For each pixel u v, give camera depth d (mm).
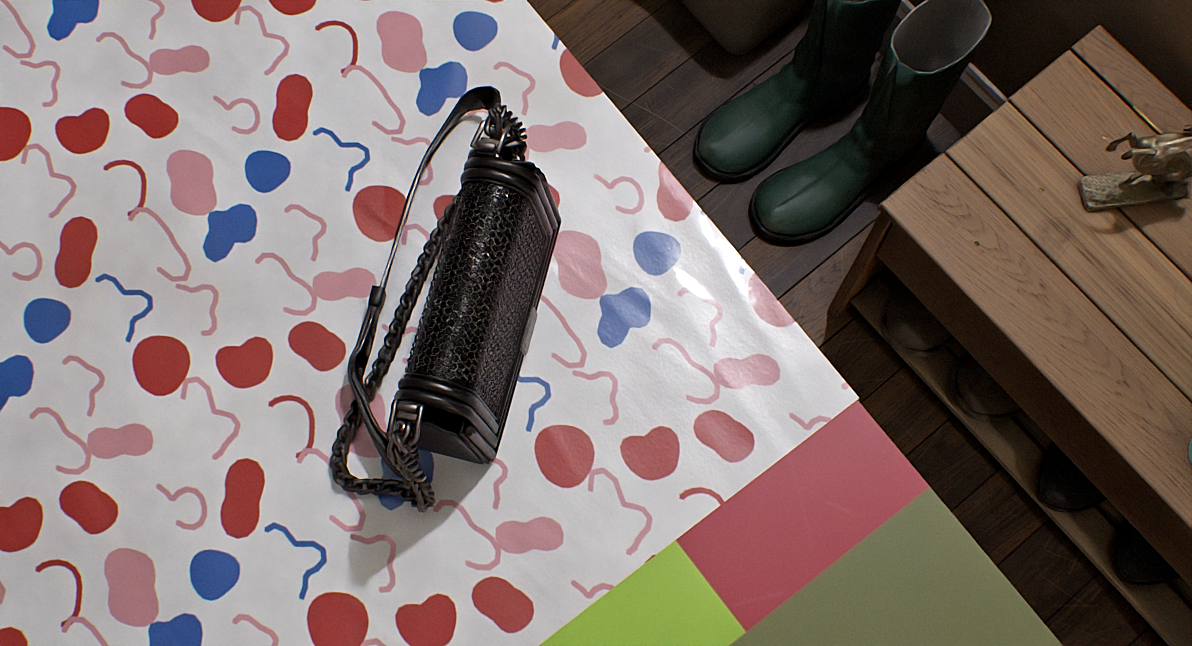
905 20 1547
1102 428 1297
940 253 1352
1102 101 1397
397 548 939
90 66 1054
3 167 1030
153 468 960
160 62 1053
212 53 1055
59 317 994
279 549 941
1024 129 1390
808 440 956
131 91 1047
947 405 1692
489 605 927
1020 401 1458
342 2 1065
